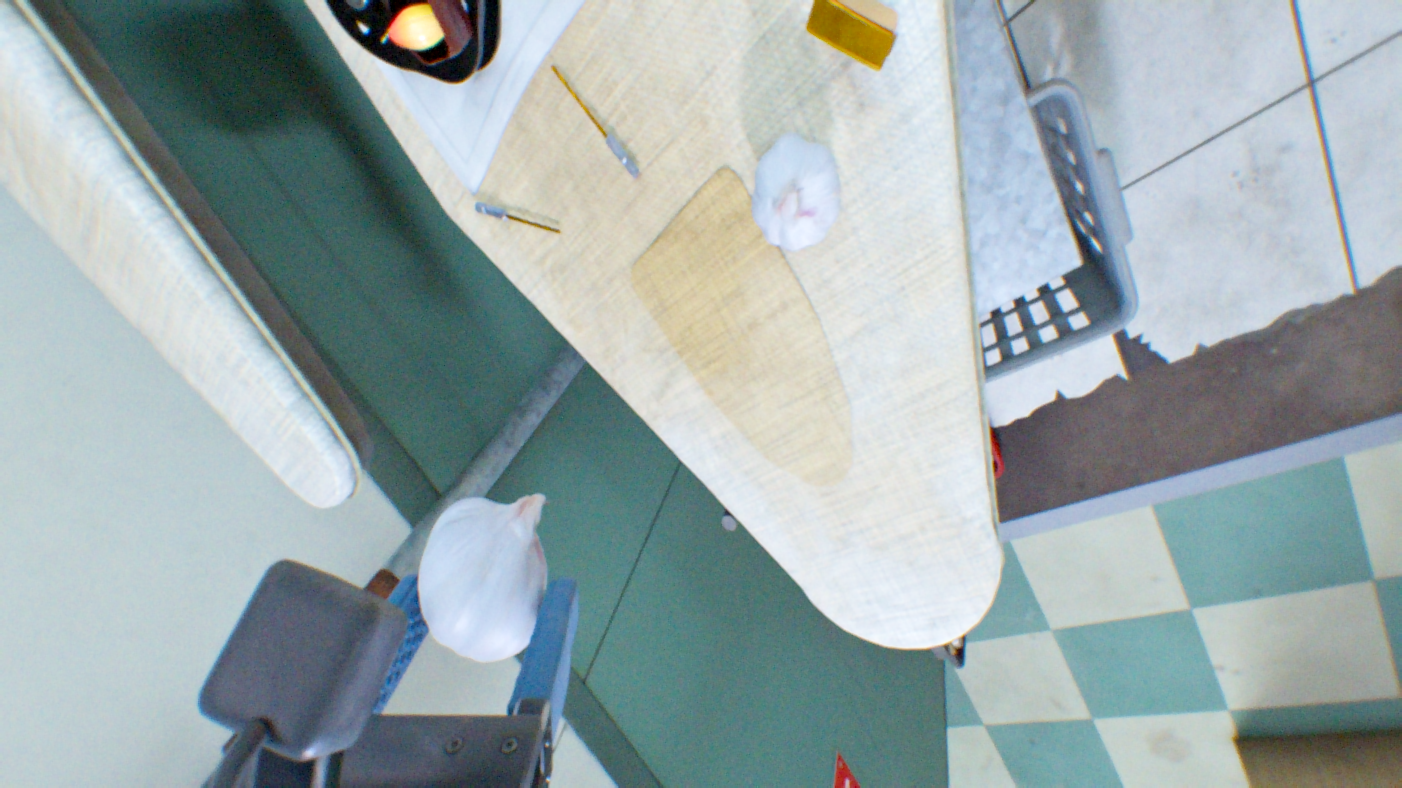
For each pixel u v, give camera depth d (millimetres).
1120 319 910
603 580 625
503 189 403
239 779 75
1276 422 1110
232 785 74
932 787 1139
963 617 425
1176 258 1046
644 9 311
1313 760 1356
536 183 390
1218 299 1052
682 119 331
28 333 342
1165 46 923
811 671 909
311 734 81
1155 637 1424
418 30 298
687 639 704
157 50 436
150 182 293
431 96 388
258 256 448
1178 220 1020
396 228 548
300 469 342
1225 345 1087
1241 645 1349
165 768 336
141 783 327
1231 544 1249
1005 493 1395
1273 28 870
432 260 569
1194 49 912
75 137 274
